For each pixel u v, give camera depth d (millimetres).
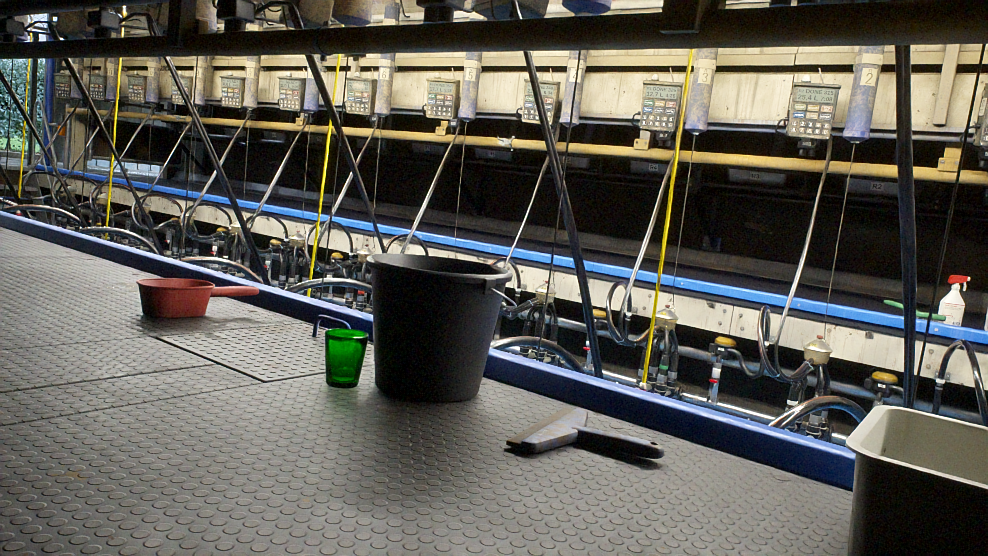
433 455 1100
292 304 2005
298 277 5801
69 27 3020
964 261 4722
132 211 6311
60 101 10193
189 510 842
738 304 3821
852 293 4865
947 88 3242
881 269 5005
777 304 3692
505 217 6854
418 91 5154
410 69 5303
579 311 4684
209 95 6616
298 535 815
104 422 1075
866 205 4927
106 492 861
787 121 3521
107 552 736
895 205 4848
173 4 2088
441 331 1328
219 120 6674
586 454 1184
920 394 3571
